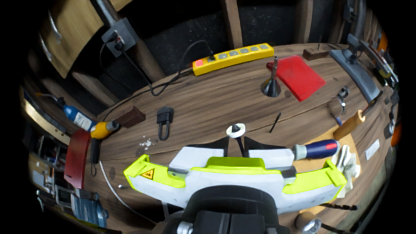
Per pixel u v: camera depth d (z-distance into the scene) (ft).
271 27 1.389
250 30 1.449
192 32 1.392
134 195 0.766
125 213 0.666
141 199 0.737
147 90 1.477
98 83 1.533
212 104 1.067
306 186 0.166
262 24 1.355
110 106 1.656
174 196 0.212
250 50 1.197
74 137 1.845
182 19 1.205
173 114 1.130
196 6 1.087
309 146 0.550
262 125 0.839
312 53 0.946
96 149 1.103
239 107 0.976
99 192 0.827
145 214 0.655
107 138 1.266
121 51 0.928
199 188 0.183
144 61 1.325
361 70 0.578
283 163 0.244
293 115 0.800
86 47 0.953
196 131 0.965
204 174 0.181
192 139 0.935
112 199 0.762
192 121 1.027
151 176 0.253
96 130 1.102
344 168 0.392
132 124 1.185
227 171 0.184
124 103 1.553
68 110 0.889
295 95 0.875
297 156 0.558
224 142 0.393
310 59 1.020
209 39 1.525
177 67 1.839
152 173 0.265
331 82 0.808
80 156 1.291
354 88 0.645
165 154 0.923
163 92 1.366
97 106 2.043
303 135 0.695
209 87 1.192
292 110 0.822
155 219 0.624
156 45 1.431
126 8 0.830
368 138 0.348
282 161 0.243
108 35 0.758
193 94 1.200
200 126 0.980
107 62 1.356
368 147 0.315
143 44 1.309
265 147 0.308
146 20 1.083
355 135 0.466
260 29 1.431
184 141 0.944
